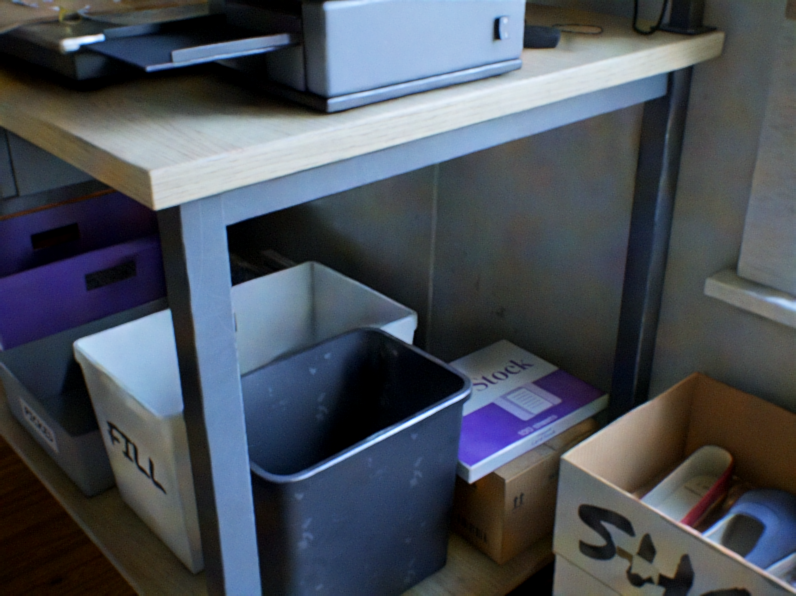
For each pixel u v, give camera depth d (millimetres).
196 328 755
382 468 1090
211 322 763
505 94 879
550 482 1297
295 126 757
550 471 1287
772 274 1152
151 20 889
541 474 1274
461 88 866
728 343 1255
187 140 725
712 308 1257
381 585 1193
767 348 1212
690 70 1115
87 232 1913
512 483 1233
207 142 720
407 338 1373
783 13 1043
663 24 1124
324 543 1073
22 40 913
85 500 1423
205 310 755
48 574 1533
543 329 1519
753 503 1114
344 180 818
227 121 773
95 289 1691
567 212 1402
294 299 1534
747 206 1171
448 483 1202
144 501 1324
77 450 1382
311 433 1274
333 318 1528
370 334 1282
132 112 801
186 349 776
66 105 824
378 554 1159
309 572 1076
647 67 1019
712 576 963
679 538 981
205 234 730
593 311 1423
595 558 1093
